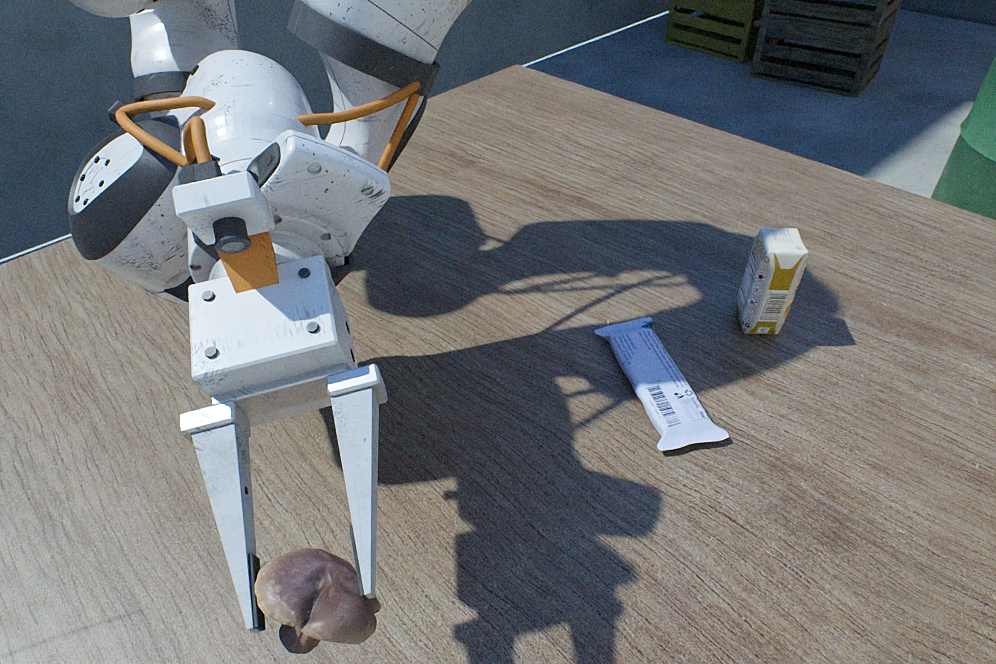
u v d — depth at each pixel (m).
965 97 3.008
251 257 0.334
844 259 0.724
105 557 0.489
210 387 0.321
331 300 0.337
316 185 0.341
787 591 0.445
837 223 0.778
